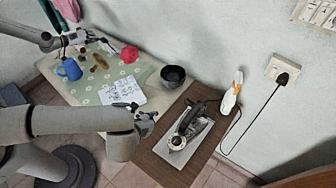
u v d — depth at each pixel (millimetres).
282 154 846
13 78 1652
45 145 1428
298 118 640
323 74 473
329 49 422
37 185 1168
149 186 1248
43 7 1346
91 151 1417
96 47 1062
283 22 461
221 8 564
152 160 634
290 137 733
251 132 902
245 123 887
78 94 818
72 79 865
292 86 574
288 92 601
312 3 360
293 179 635
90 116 336
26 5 1455
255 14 502
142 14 834
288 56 517
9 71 1592
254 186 1224
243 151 1080
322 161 692
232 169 1324
